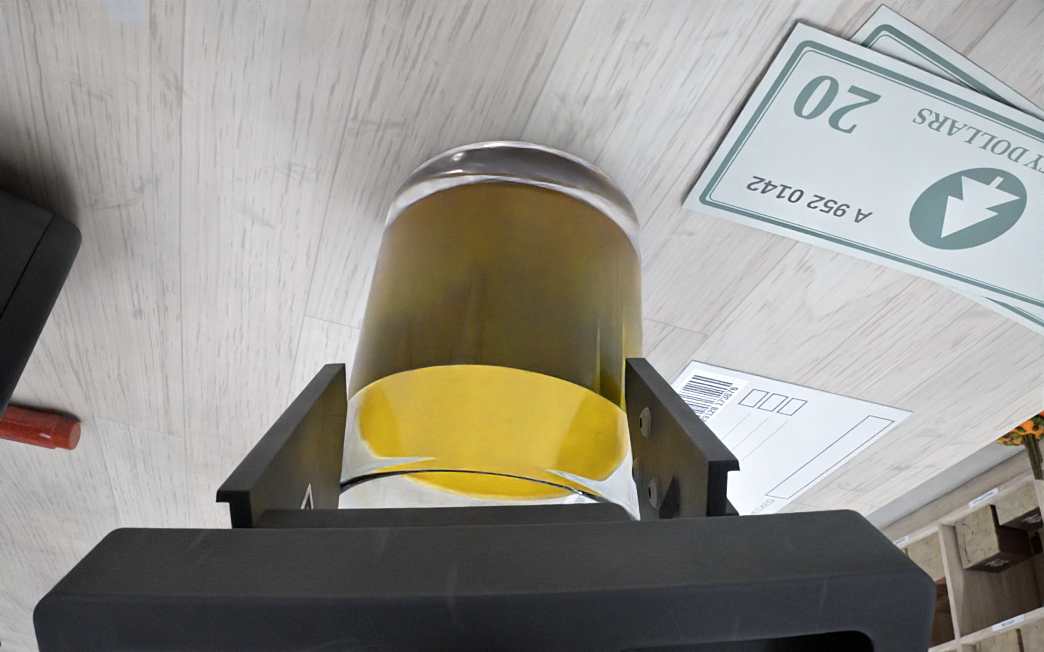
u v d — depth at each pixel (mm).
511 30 190
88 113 217
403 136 220
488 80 202
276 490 121
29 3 187
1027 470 2177
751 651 101
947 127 200
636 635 85
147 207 249
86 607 81
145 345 316
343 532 98
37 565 602
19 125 222
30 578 639
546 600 84
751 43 187
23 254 208
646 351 296
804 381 305
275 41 196
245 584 85
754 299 267
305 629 83
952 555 2368
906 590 86
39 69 204
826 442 342
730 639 86
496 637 84
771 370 300
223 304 289
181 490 438
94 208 250
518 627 84
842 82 192
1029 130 197
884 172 215
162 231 258
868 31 181
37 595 686
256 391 340
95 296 291
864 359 291
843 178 218
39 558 584
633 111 207
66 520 502
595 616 84
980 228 229
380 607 83
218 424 368
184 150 228
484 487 232
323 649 83
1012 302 255
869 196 223
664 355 297
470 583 86
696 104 204
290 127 219
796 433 337
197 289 283
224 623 82
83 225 258
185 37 195
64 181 241
